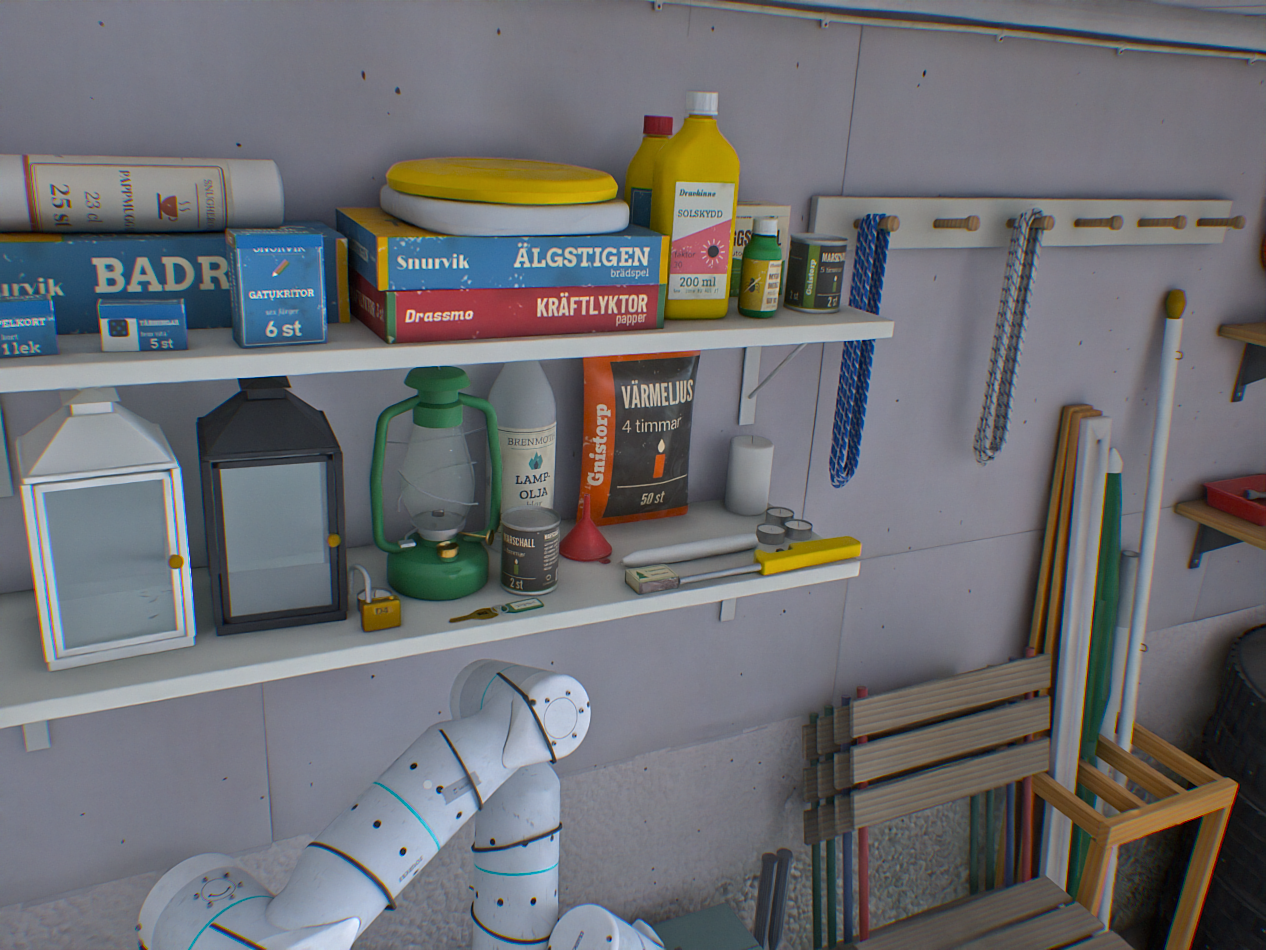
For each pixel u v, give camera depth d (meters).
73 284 0.984
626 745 1.649
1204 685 2.315
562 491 1.450
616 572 1.314
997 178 1.600
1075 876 2.055
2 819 1.263
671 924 1.692
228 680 1.060
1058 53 1.573
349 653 1.108
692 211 1.169
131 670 1.044
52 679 1.022
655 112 1.328
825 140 1.448
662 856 1.768
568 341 1.100
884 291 1.577
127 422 1.028
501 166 1.103
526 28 1.226
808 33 1.384
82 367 0.909
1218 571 2.194
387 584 1.248
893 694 1.623
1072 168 1.659
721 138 1.161
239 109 1.125
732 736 1.747
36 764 1.259
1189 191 1.790
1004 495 1.837
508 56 1.228
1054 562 1.875
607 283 1.108
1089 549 1.842
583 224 1.076
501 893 1.303
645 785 1.699
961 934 1.687
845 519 1.692
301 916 1.081
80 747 1.275
